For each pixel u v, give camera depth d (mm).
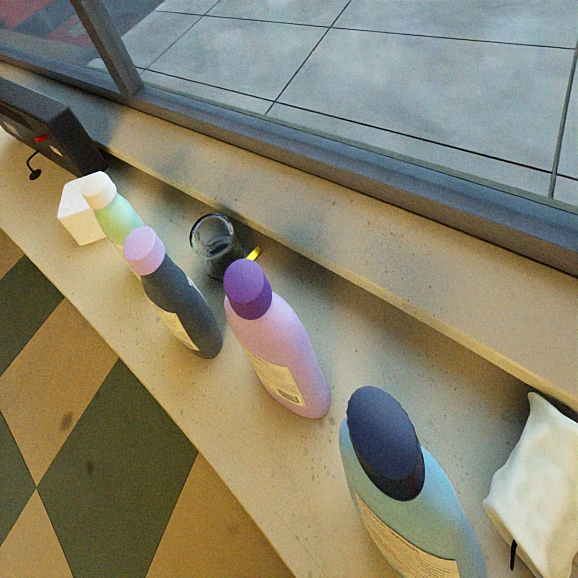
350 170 636
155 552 886
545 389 444
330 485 469
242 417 531
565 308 474
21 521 995
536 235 495
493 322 479
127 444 1019
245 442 513
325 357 549
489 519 430
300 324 444
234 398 547
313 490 470
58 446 1067
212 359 588
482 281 510
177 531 892
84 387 1144
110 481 983
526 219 511
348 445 349
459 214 545
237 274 430
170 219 800
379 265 556
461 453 460
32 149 1152
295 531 455
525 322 473
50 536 959
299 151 698
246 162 772
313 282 623
